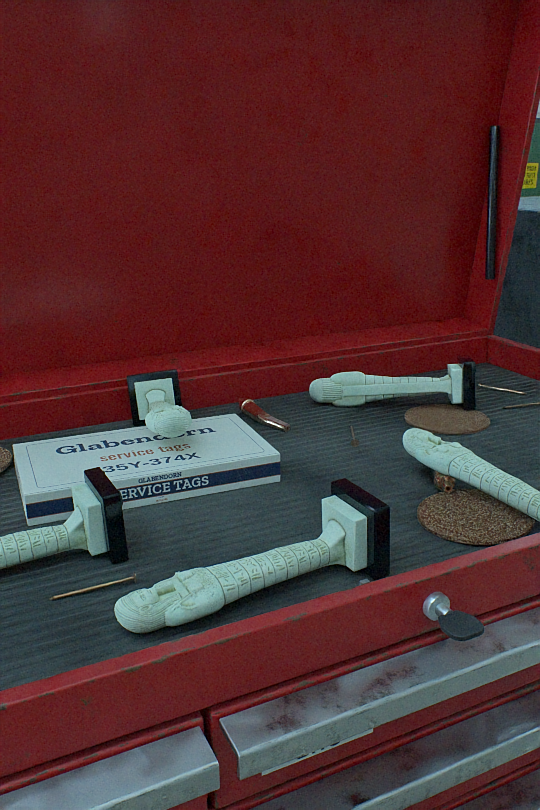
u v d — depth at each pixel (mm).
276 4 861
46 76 787
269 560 542
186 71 848
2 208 822
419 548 611
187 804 457
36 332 897
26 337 894
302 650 465
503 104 1052
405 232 1076
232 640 438
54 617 523
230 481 715
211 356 985
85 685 402
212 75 862
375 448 817
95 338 934
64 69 792
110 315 930
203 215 929
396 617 494
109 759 417
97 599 544
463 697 547
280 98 910
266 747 429
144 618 492
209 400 959
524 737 542
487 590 528
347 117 960
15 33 758
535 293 1264
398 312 1132
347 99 950
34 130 803
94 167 847
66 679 403
